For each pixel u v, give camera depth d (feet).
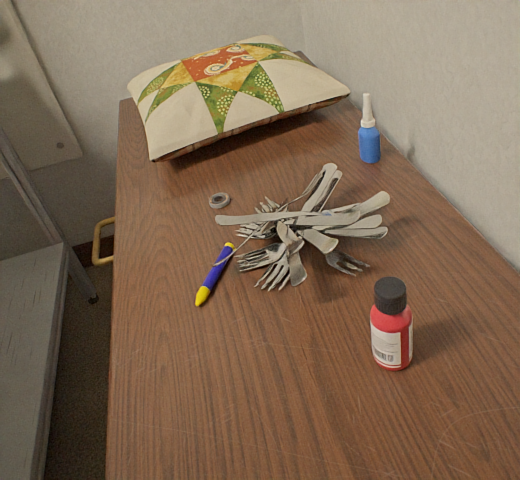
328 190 2.106
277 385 1.532
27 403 2.794
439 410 1.368
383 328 1.372
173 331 1.794
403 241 1.924
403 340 1.398
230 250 2.044
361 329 1.635
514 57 1.567
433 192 2.125
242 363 1.623
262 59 2.889
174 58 3.926
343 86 2.710
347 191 2.255
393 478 1.253
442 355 1.500
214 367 1.633
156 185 2.639
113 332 1.850
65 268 3.887
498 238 1.980
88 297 4.406
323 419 1.414
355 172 2.362
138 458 1.433
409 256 1.854
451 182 2.239
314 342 1.632
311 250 1.989
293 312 1.751
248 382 1.561
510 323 1.540
